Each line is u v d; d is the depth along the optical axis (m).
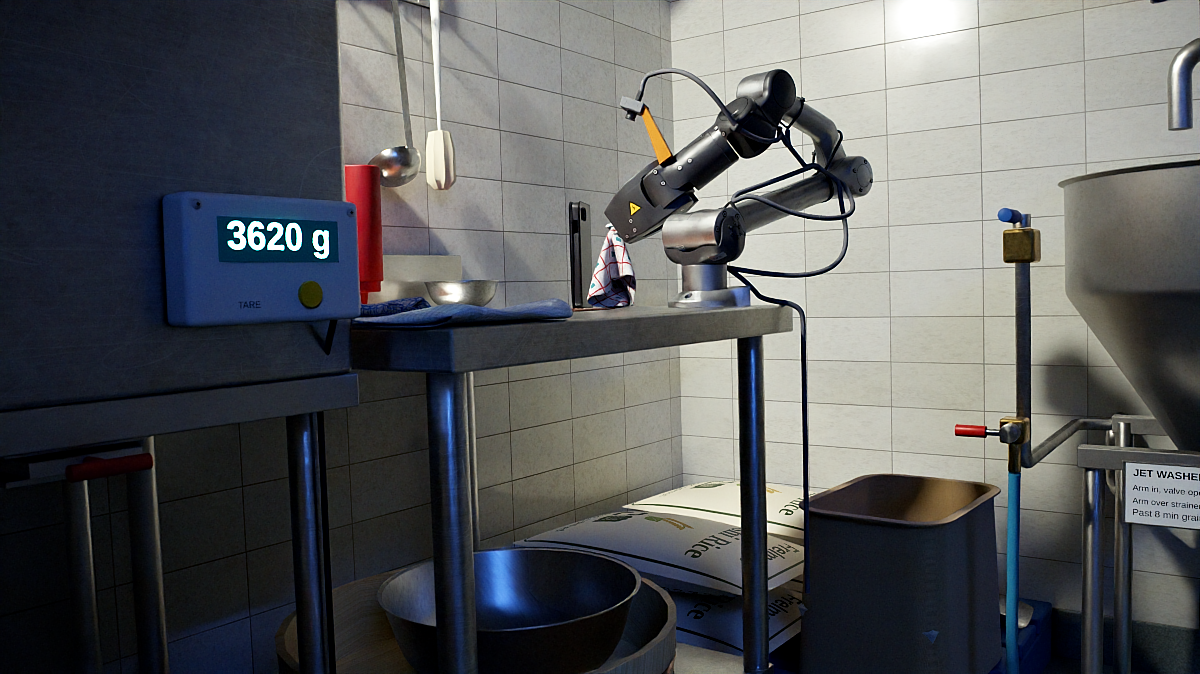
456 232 1.747
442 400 0.841
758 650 1.344
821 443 2.171
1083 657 1.358
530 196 1.917
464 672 0.855
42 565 1.159
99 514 1.218
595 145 2.095
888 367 2.066
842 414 2.136
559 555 1.438
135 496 1.193
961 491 1.643
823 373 2.158
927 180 1.990
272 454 1.431
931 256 1.995
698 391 2.361
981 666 1.501
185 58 0.703
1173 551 1.750
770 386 2.241
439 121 1.650
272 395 0.767
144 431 0.680
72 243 0.637
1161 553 1.763
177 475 1.306
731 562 1.581
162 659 1.213
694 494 2.026
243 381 0.747
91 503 1.209
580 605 1.400
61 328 0.632
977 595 1.493
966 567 1.455
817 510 1.471
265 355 0.762
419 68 1.669
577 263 1.423
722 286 1.311
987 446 1.948
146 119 0.679
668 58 2.338
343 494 1.540
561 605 1.415
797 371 2.197
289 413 0.781
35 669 1.151
